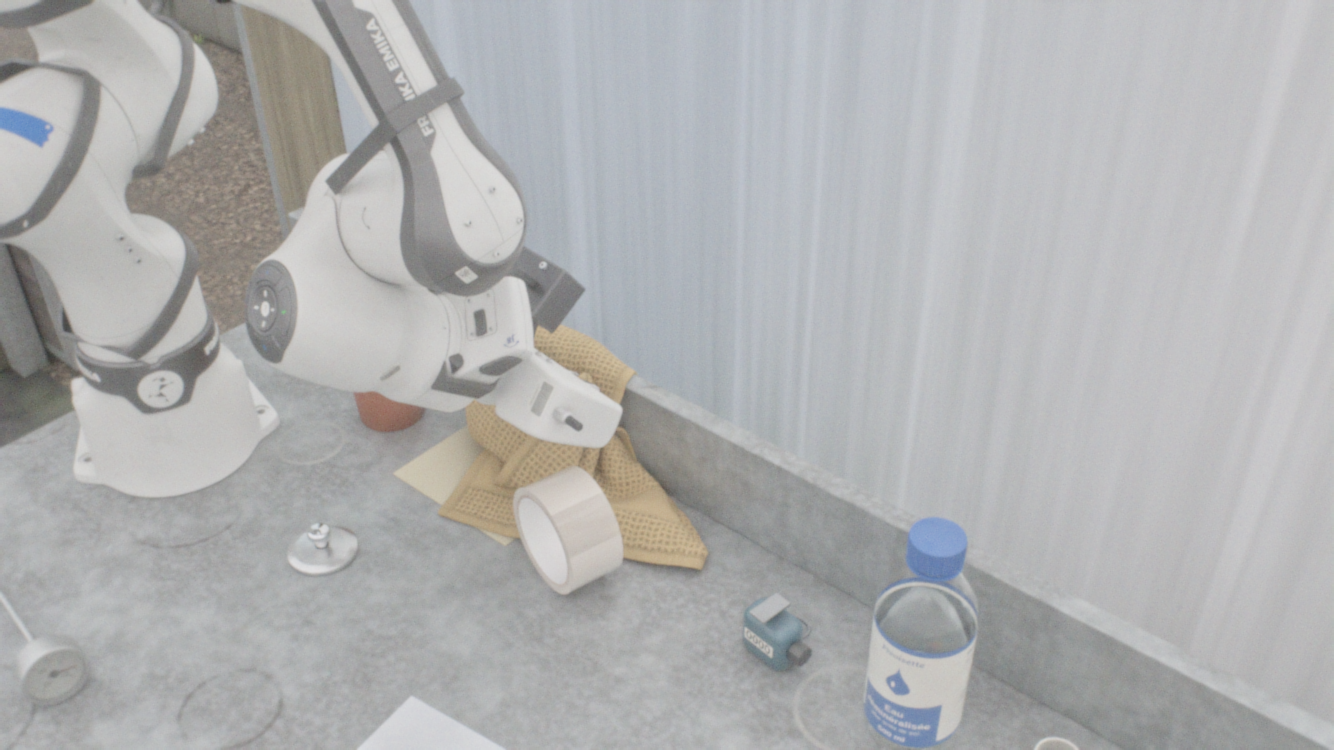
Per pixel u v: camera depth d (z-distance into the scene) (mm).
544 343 1177
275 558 1107
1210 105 856
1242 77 834
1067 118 929
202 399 1157
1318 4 784
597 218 1330
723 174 1182
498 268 884
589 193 1320
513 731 957
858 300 1144
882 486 1235
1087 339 1005
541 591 1071
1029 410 1075
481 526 1130
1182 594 1059
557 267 1022
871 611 1048
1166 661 874
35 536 1133
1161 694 888
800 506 1050
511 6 1266
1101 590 1114
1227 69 838
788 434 1290
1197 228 902
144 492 1170
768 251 1189
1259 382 925
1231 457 969
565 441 1001
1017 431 1094
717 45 1114
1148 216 922
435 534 1128
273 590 1076
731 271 1234
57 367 2849
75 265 1029
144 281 1066
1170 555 1049
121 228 1022
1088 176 939
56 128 955
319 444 1231
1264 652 1032
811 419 1257
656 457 1151
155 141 1037
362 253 908
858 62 1026
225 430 1187
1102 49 887
